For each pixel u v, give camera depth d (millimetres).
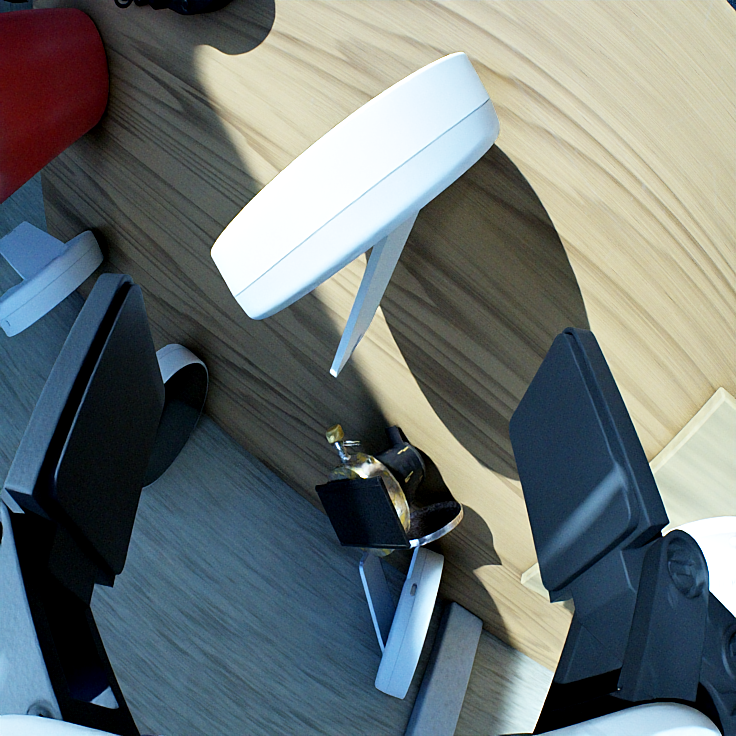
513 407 222
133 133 238
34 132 177
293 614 320
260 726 262
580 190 150
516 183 162
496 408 227
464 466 263
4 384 305
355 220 92
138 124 232
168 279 299
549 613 313
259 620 307
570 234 162
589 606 63
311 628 320
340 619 333
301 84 178
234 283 117
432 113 90
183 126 219
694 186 126
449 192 177
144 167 249
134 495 72
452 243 189
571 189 152
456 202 178
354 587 354
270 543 346
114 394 62
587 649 63
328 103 178
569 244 164
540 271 176
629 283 159
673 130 120
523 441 91
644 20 106
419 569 284
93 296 62
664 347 164
